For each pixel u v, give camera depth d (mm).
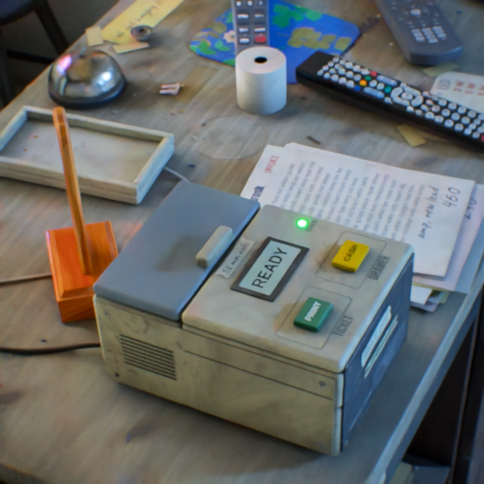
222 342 945
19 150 1281
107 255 1129
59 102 1356
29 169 1247
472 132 1273
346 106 1345
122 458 1002
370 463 990
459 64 1398
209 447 1008
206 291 964
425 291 1110
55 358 1085
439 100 1311
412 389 1046
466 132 1271
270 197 1205
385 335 987
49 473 992
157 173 1257
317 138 1305
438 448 1523
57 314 1126
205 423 1026
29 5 2457
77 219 1062
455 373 1413
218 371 972
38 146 1285
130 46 1443
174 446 1010
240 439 1013
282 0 1510
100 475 990
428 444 1526
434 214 1179
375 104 1313
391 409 1031
